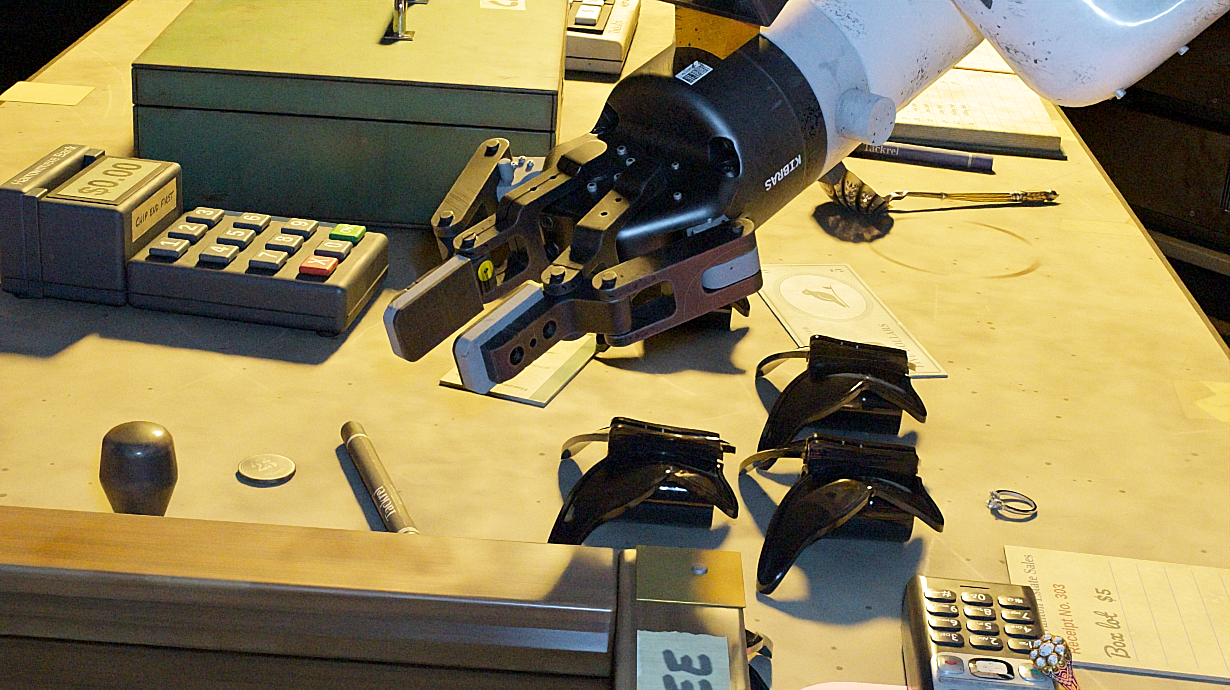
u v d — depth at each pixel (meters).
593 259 0.619
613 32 1.418
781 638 0.681
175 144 1.037
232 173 1.043
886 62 0.695
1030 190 1.188
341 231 0.952
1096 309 1.020
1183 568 0.747
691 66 0.659
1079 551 0.759
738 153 0.649
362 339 0.912
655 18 1.606
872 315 0.985
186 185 1.046
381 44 1.092
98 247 0.908
